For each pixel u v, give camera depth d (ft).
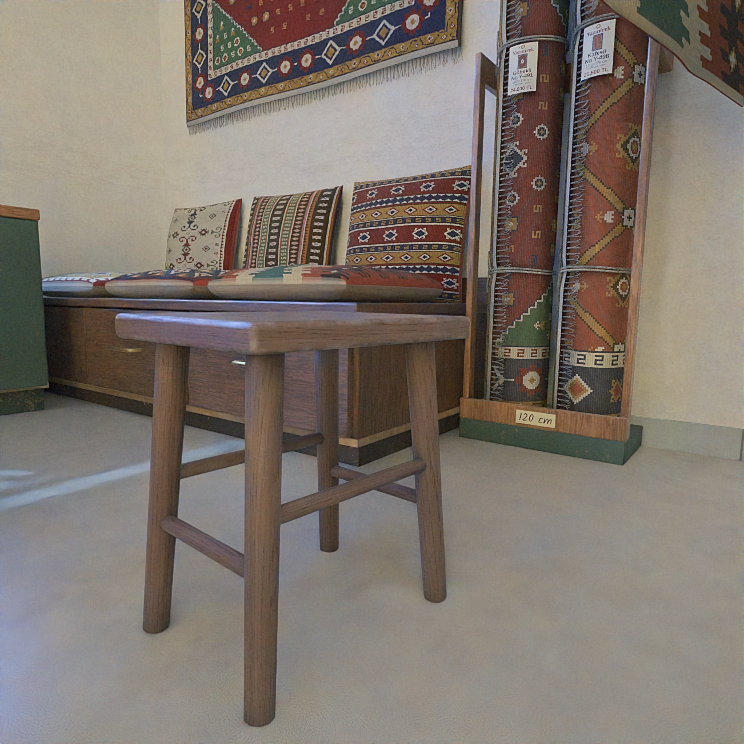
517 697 1.512
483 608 1.948
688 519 2.778
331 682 1.561
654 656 1.695
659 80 3.922
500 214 4.134
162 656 1.664
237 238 6.564
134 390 4.806
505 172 4.054
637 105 3.612
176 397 1.688
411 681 1.569
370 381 3.475
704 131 3.792
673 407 4.077
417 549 2.402
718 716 1.452
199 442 4.127
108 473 3.376
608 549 2.428
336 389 2.217
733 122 3.690
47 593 2.007
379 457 3.755
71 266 6.613
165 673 1.589
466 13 4.726
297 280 3.593
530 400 4.193
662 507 2.937
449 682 1.567
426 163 5.100
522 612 1.926
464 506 2.913
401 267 4.851
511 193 3.996
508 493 3.120
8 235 4.700
